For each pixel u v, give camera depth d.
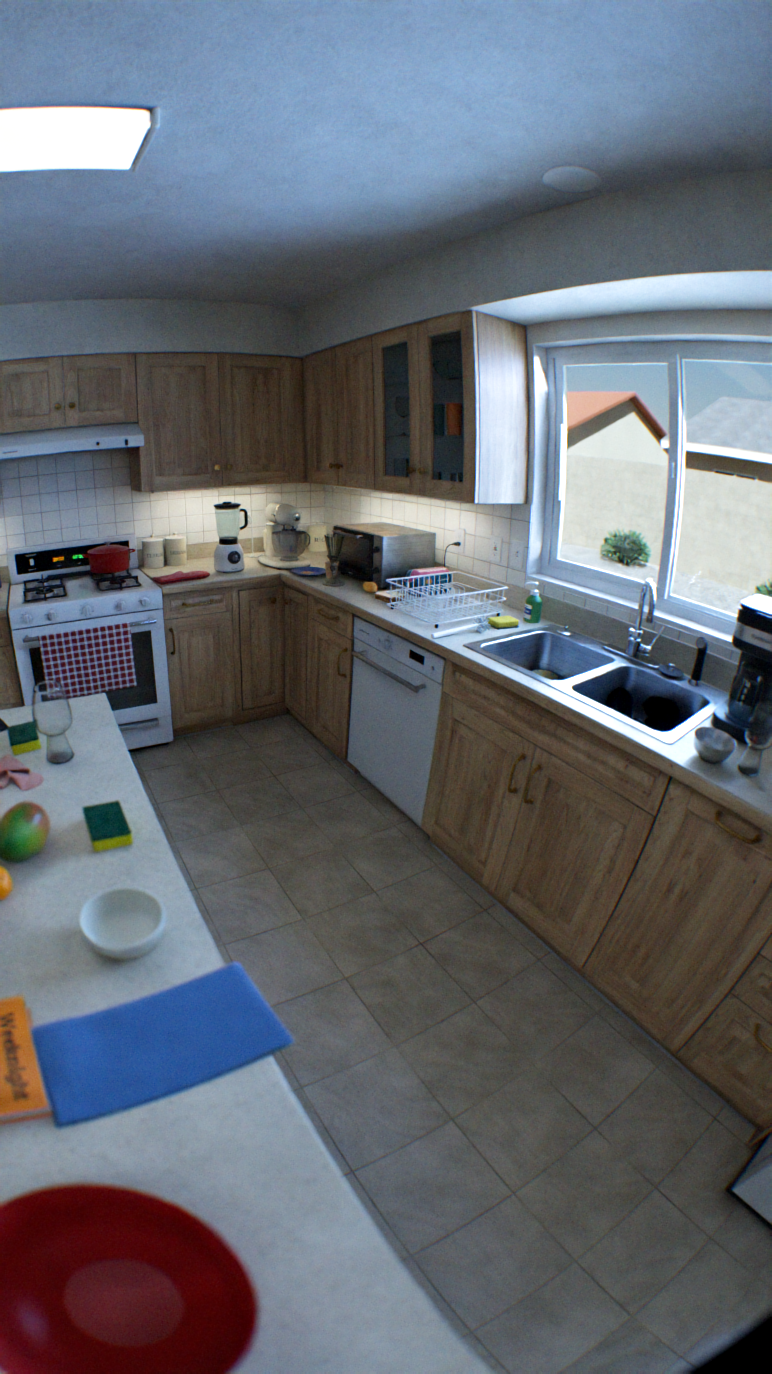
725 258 0.713
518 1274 0.445
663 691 1.385
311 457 2.999
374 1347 0.139
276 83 0.742
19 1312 0.157
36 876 0.808
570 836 1.324
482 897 1.760
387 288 2.028
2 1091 0.416
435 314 1.814
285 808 2.416
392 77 0.678
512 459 1.910
